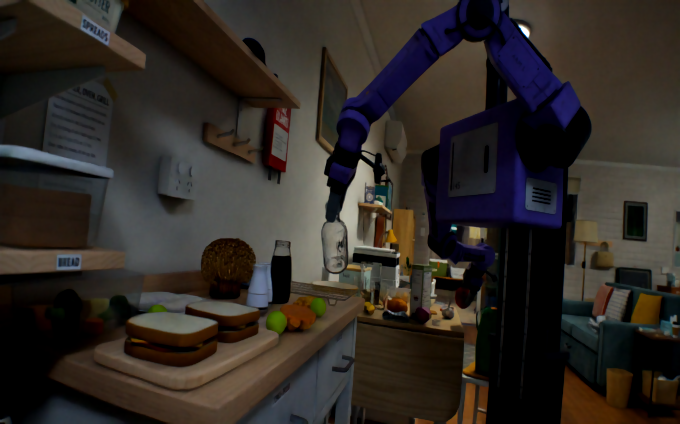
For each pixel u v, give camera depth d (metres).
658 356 3.323
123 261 0.472
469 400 3.230
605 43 2.778
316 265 2.219
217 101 1.151
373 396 1.704
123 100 0.797
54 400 0.492
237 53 0.946
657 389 3.091
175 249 0.998
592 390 3.624
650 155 5.377
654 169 5.900
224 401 0.424
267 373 0.531
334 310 1.018
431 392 1.647
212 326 0.517
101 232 0.759
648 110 3.831
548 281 1.011
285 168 1.616
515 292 1.098
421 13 2.785
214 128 1.117
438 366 1.648
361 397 1.717
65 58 0.462
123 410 0.462
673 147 4.847
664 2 2.176
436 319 1.784
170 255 0.980
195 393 0.432
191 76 1.022
